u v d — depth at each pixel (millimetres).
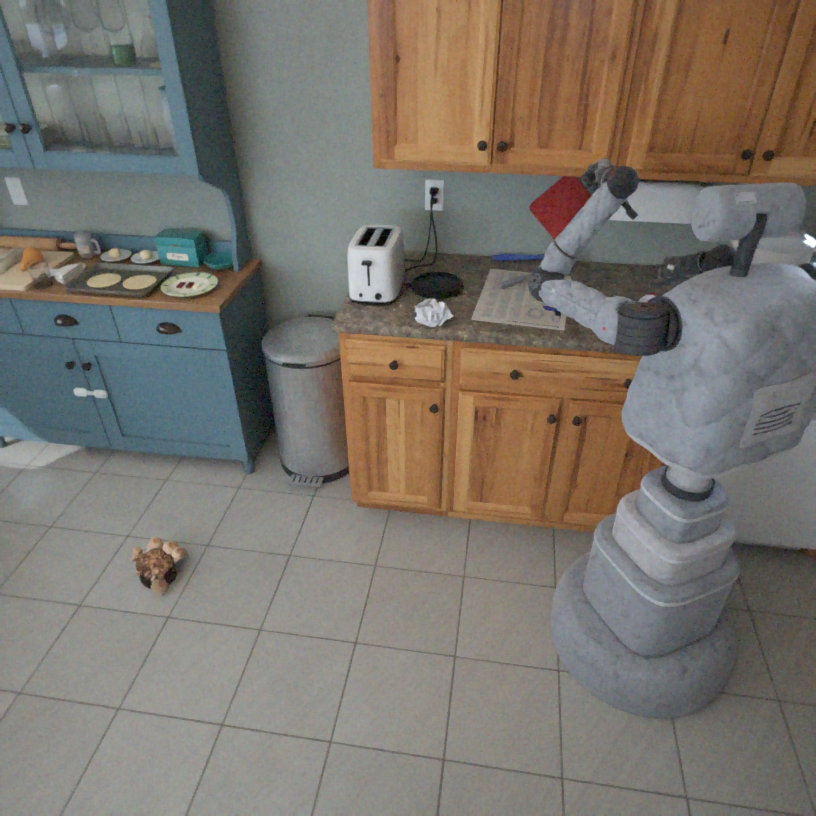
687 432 1439
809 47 1704
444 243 2508
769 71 1745
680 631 1857
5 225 2766
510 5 1748
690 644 1934
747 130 1835
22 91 2086
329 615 2238
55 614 2245
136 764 1830
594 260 2455
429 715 1944
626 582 1837
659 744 1871
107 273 2535
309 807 1737
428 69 1877
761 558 2439
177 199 2574
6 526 2590
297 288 2724
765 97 1781
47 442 2907
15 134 2175
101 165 2192
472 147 1980
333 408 2593
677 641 1888
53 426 2825
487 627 2196
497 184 2347
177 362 2500
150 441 2775
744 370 1325
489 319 2075
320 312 2775
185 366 2516
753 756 1842
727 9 1686
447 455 2338
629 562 1840
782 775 1800
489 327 2033
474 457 2307
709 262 1814
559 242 1585
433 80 1892
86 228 2713
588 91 1846
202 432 2707
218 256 2634
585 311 1490
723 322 1313
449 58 1852
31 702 1982
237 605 2273
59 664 2088
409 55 1863
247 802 1748
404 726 1917
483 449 2280
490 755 1847
